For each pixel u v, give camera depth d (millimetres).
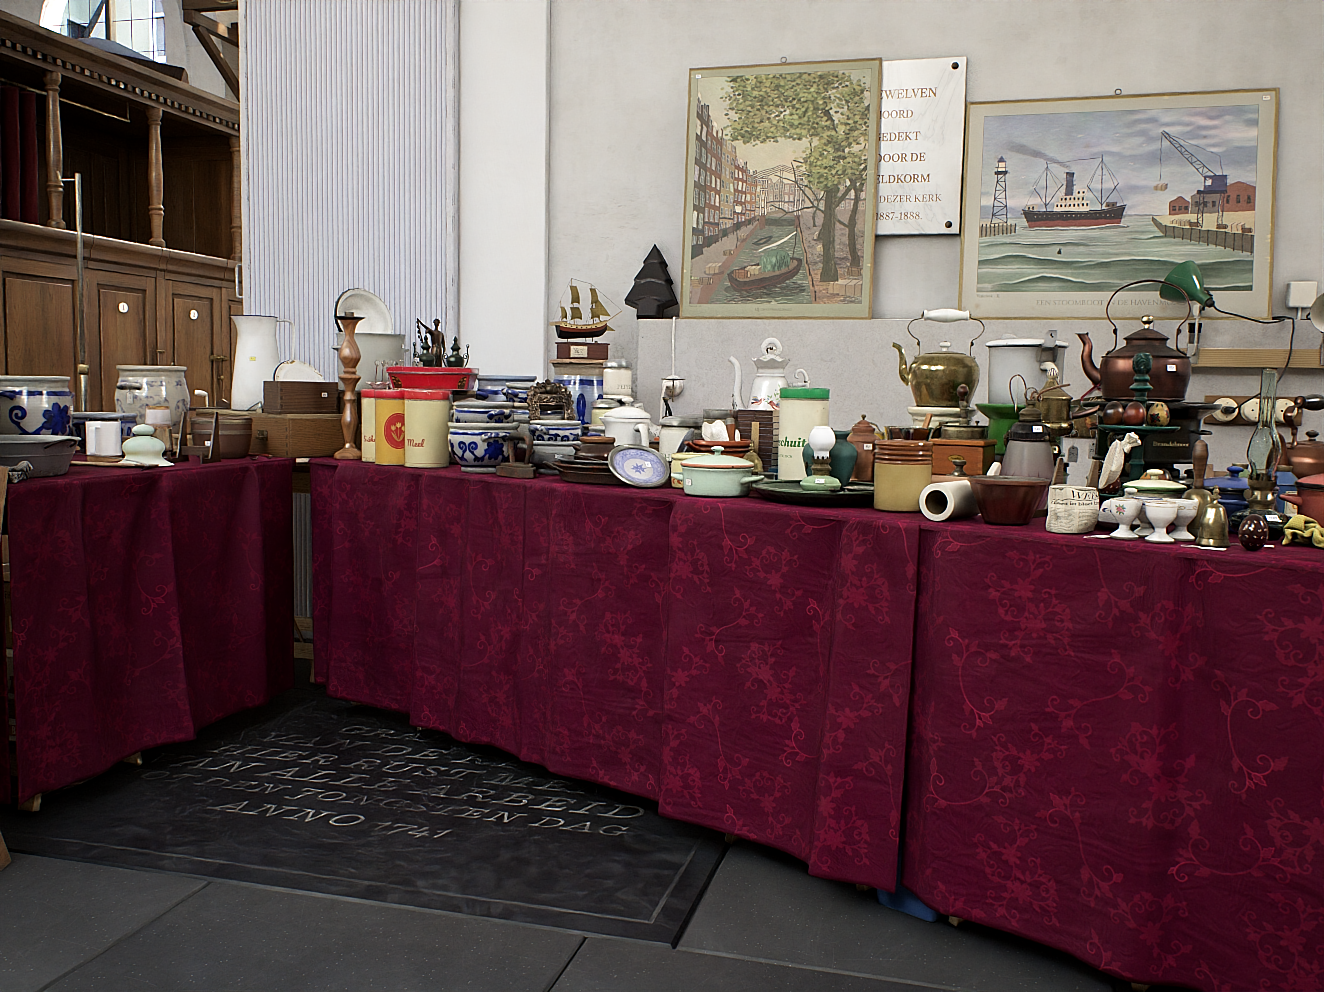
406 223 4133
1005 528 1984
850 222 3734
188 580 3019
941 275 3751
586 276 4064
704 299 3861
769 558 2308
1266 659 1688
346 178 4180
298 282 4267
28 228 5391
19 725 2495
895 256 3784
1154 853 1801
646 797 2603
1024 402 2573
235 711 3219
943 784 2047
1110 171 3560
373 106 4134
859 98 3724
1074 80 3600
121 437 3529
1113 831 1846
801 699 2295
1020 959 2035
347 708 3521
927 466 2211
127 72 5921
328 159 4189
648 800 2782
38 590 2543
